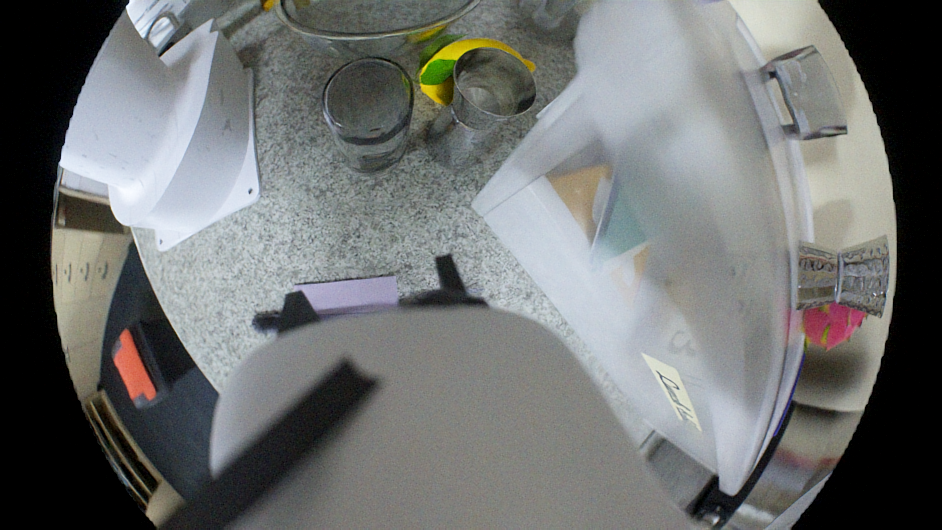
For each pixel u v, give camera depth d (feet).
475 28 0.692
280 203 0.544
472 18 0.690
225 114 0.365
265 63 0.508
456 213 0.668
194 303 0.454
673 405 0.429
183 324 0.434
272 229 0.538
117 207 0.190
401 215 0.631
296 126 0.552
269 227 0.536
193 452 2.047
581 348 0.772
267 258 0.533
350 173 0.596
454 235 0.666
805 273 0.214
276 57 0.518
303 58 0.545
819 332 0.263
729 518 0.330
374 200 0.613
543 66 0.757
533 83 0.413
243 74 0.439
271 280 0.535
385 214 0.620
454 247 0.665
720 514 0.402
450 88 0.540
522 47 0.737
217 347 0.472
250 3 0.450
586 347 0.778
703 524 0.429
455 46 0.505
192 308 0.450
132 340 0.987
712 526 0.396
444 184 0.661
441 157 0.622
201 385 2.422
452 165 0.643
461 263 0.670
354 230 0.599
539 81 0.749
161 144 0.229
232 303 0.497
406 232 0.634
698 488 0.567
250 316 0.513
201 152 0.318
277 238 0.542
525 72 0.415
